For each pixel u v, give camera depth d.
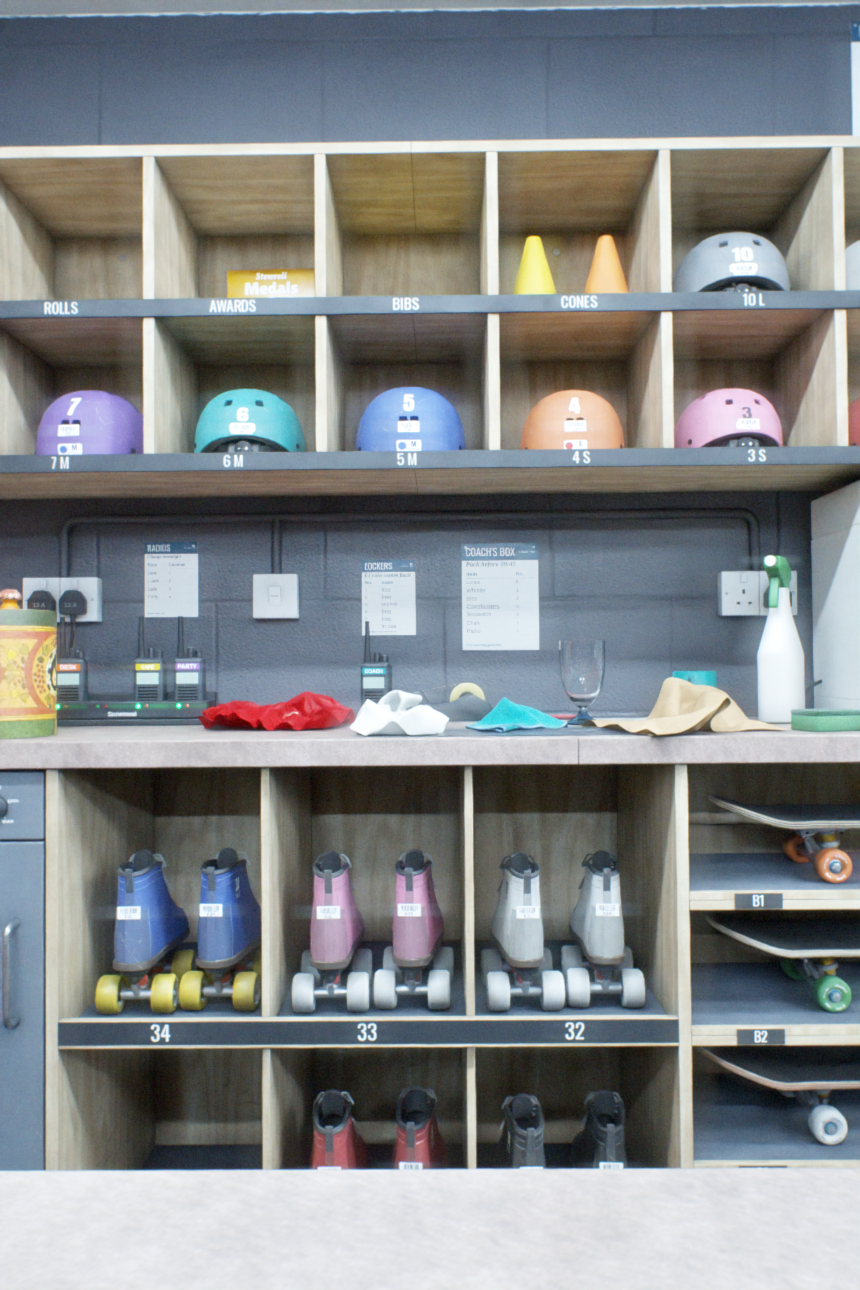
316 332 1.634
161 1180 0.164
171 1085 1.914
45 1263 0.142
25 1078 1.434
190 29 1.977
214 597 1.948
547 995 1.501
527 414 1.939
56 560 1.953
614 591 1.941
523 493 1.936
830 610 1.800
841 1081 1.485
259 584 1.915
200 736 1.505
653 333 1.690
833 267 1.632
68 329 1.727
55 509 1.956
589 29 1.969
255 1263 0.141
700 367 1.938
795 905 1.428
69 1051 1.477
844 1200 0.156
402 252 1.950
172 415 1.746
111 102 1.975
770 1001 1.556
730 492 1.944
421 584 1.945
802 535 1.940
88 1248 0.145
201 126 1.972
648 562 1.942
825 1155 1.458
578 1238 0.147
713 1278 0.137
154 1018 1.442
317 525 1.950
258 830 1.925
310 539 1.949
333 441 1.731
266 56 1.974
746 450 1.617
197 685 1.828
